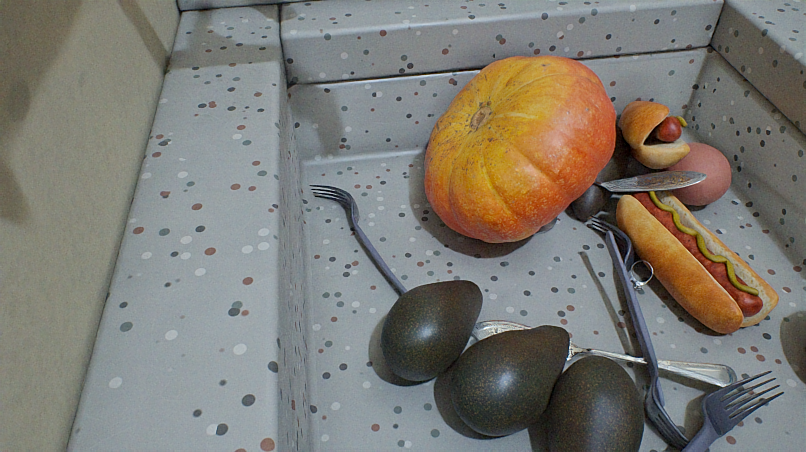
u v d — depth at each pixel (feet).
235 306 1.113
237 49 1.810
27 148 0.938
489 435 1.380
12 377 0.829
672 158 1.795
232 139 1.485
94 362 1.033
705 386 1.529
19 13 0.960
